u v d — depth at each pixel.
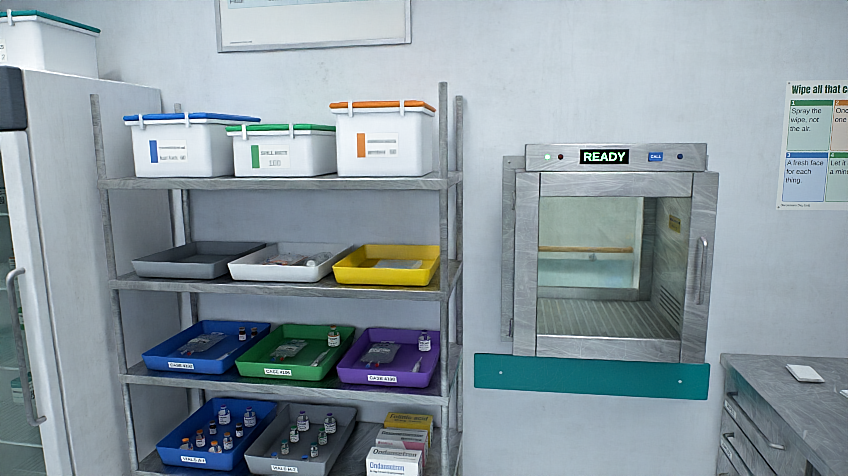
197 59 2.032
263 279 1.677
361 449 1.954
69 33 1.758
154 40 2.047
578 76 1.828
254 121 1.914
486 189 1.939
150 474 1.817
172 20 2.022
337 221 2.048
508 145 1.902
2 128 1.443
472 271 1.996
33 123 1.495
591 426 2.021
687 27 1.749
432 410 2.112
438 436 2.038
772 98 1.742
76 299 1.659
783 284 1.830
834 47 1.689
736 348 1.890
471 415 2.090
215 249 2.088
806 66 1.711
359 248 1.927
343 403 2.169
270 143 1.636
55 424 1.583
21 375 1.499
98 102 1.637
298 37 1.951
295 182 1.563
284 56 1.977
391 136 1.575
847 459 1.239
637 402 1.978
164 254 1.906
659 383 1.940
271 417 2.108
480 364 2.035
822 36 1.689
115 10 2.052
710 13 1.731
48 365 1.557
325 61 1.956
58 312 1.592
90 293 1.716
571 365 1.980
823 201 1.767
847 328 1.819
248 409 2.103
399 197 1.995
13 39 1.636
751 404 1.671
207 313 2.201
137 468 1.832
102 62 2.096
